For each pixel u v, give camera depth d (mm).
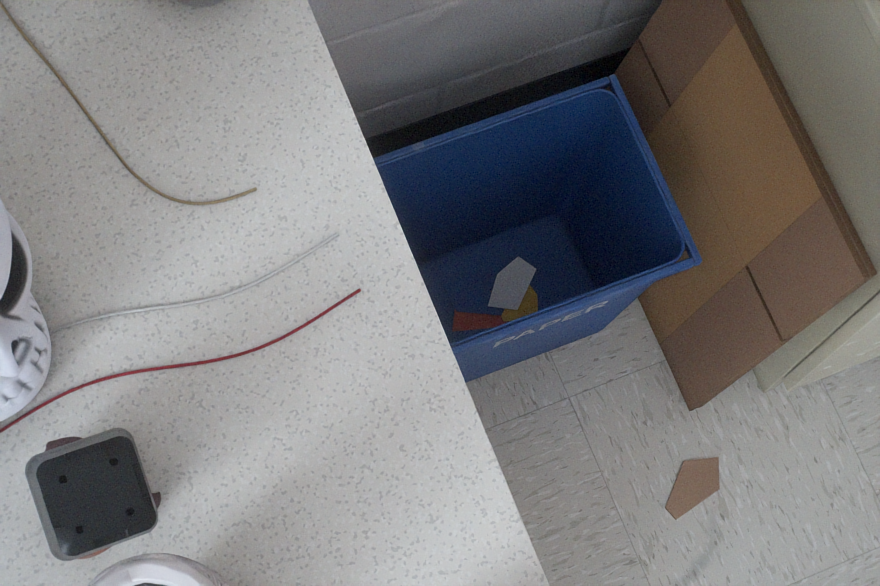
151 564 695
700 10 1555
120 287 936
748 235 1592
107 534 798
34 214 946
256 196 960
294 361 929
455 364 935
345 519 901
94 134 965
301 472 908
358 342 935
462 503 909
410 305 944
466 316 1841
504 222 1850
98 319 929
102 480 800
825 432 1830
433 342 938
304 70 989
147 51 985
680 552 1775
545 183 1788
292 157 969
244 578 887
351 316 940
